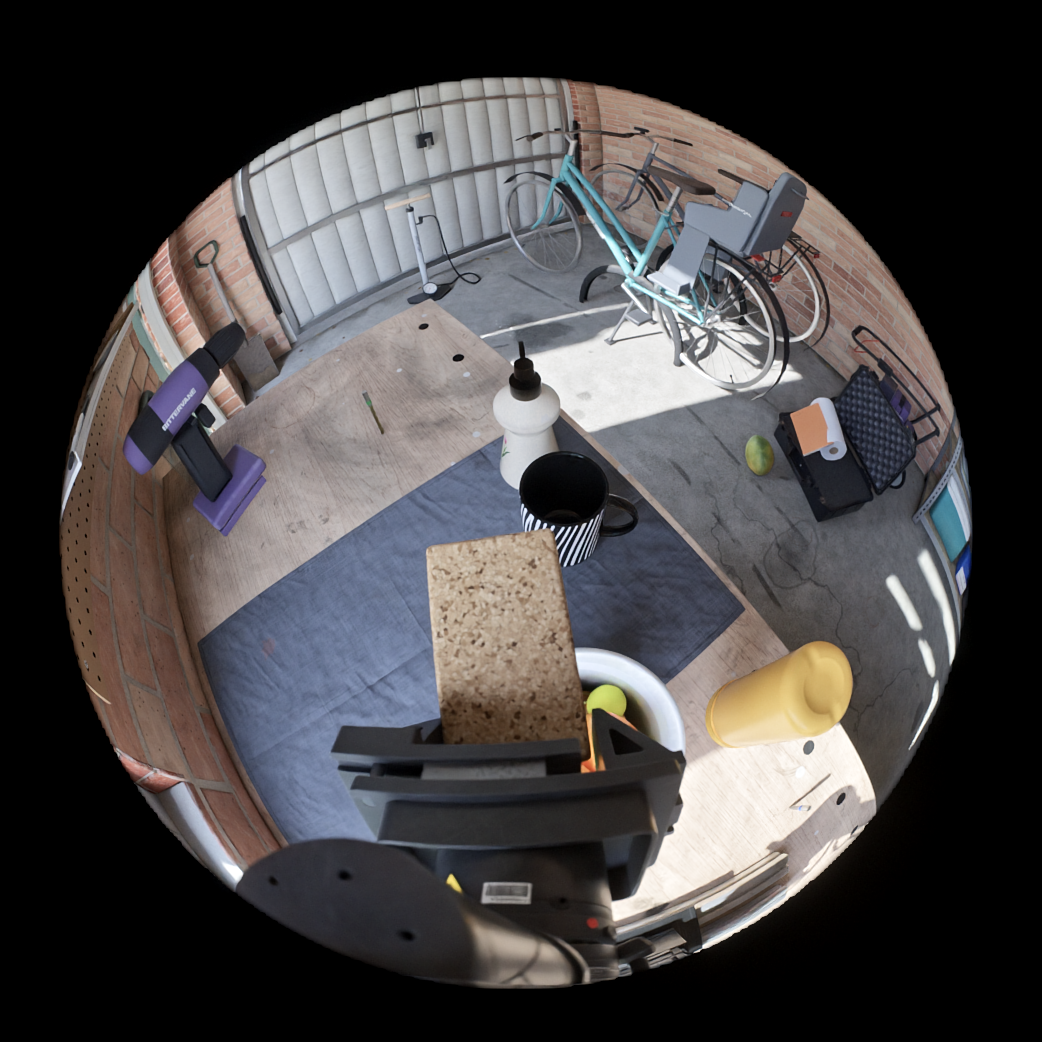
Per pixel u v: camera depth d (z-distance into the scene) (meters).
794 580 1.347
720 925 0.242
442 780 0.124
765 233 0.903
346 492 0.561
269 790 0.386
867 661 1.165
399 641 0.466
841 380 1.791
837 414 1.485
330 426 0.619
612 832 0.102
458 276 2.275
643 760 0.153
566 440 0.570
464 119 1.480
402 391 0.637
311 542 0.531
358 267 2.068
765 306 1.230
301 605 0.492
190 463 0.421
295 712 0.432
